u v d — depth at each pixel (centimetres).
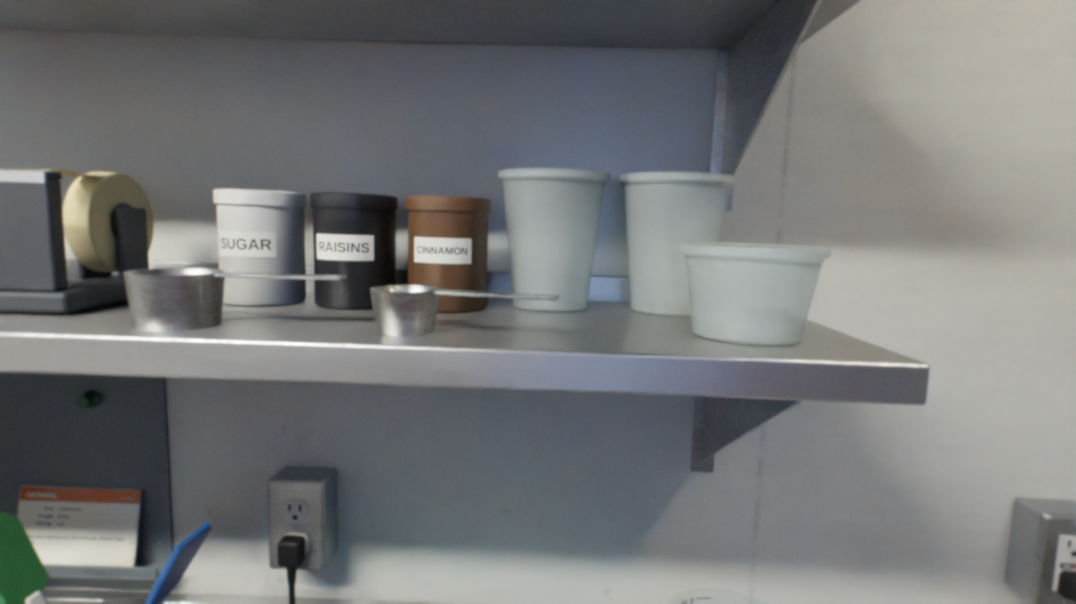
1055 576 68.7
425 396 73.3
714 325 54.6
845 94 67.4
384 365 42.1
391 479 74.8
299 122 69.6
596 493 74.3
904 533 73.7
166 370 42.6
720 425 65.3
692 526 74.4
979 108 67.2
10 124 70.6
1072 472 72.1
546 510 74.7
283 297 58.5
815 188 68.8
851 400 41.4
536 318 55.5
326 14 59.4
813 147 68.3
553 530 75.0
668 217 69.7
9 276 49.0
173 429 74.8
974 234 69.0
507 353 41.7
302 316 52.8
